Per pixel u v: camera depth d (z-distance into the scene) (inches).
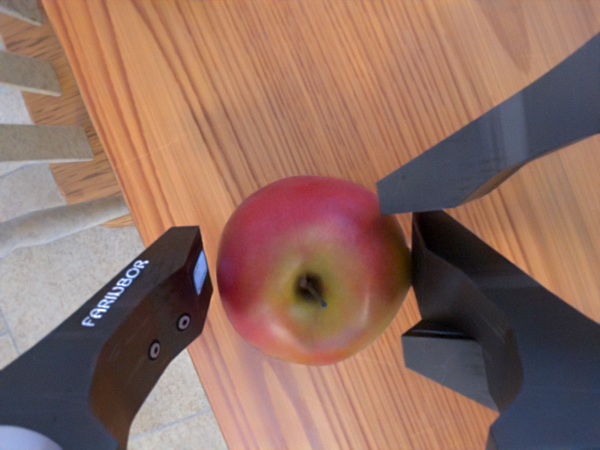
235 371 7.77
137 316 4.67
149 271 5.09
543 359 3.69
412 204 4.78
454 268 4.75
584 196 7.15
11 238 13.69
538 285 4.41
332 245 5.21
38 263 39.62
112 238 38.96
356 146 7.36
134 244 38.85
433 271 5.05
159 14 7.46
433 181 4.61
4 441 2.90
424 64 7.20
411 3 7.15
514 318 4.08
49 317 39.87
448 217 5.52
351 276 5.22
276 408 7.75
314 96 7.36
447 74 7.18
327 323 5.40
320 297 5.51
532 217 7.23
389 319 5.75
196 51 7.46
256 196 5.89
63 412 3.63
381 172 7.36
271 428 7.78
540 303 4.21
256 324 5.46
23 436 2.96
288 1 7.29
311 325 5.43
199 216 7.64
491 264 4.73
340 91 7.32
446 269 4.86
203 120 7.52
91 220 17.20
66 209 16.19
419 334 5.07
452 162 4.47
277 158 7.47
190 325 5.47
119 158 7.67
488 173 4.29
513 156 4.14
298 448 7.77
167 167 7.62
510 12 7.05
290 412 7.74
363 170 7.38
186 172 7.60
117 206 18.75
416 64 7.21
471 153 4.35
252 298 5.38
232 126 7.49
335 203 5.42
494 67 7.12
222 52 7.43
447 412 7.54
